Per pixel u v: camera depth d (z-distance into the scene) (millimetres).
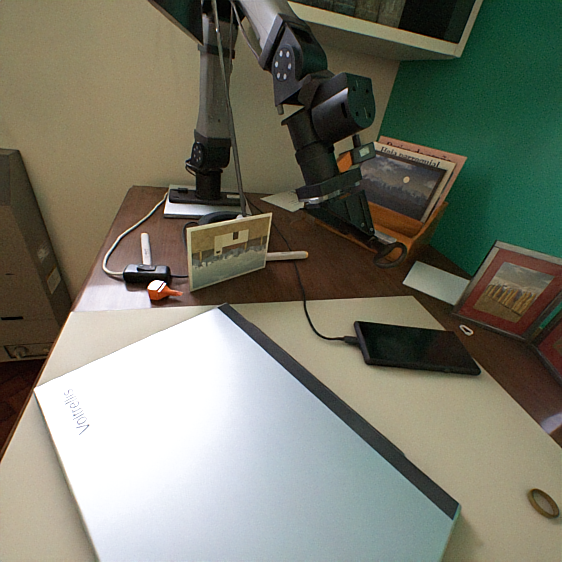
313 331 408
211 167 659
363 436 275
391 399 334
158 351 322
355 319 443
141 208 666
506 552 231
